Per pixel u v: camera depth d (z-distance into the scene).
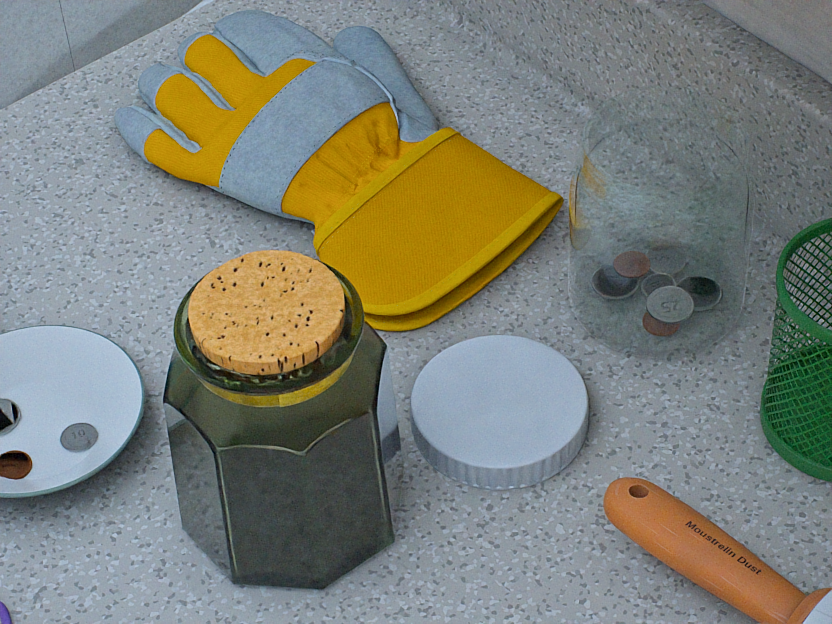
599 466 0.944
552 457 0.931
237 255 1.055
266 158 1.049
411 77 1.151
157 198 1.089
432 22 1.186
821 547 0.905
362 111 1.057
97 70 1.168
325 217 1.037
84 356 0.985
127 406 0.958
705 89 1.023
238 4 1.206
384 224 1.030
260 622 0.890
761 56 0.993
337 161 1.047
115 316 1.027
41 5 2.417
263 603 0.897
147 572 0.912
